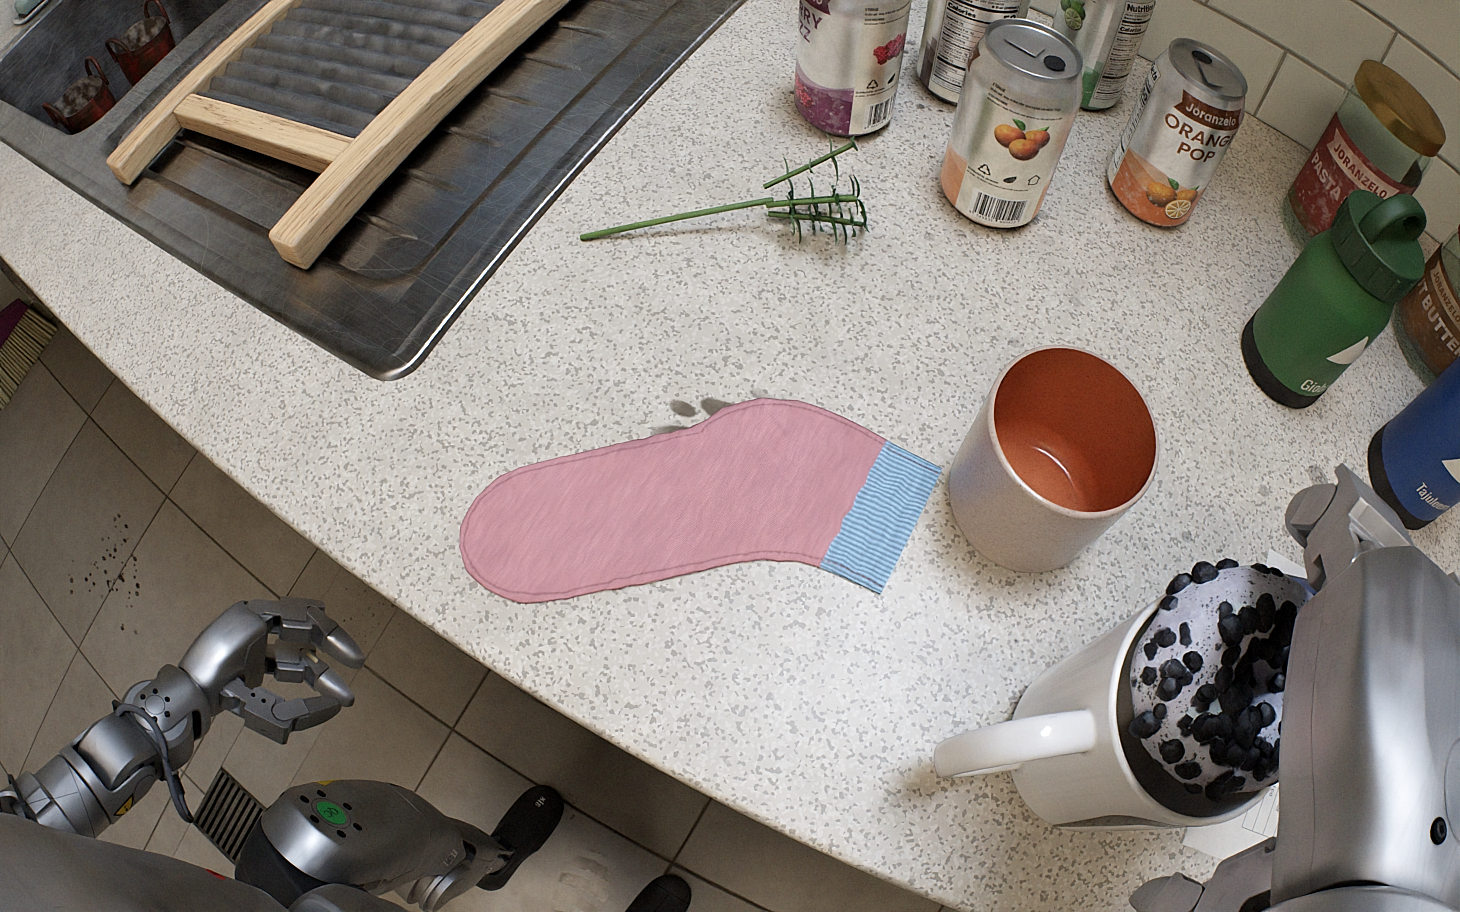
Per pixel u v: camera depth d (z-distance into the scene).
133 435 1.460
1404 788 0.085
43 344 1.584
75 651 1.235
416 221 0.480
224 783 1.147
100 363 1.556
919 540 0.375
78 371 1.550
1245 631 0.202
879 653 0.352
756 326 0.431
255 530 1.358
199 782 1.135
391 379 0.422
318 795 0.540
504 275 0.452
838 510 0.380
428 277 0.451
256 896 0.331
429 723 1.202
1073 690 0.260
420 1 0.568
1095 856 0.301
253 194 0.505
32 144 0.579
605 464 0.395
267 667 0.562
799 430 0.400
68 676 1.208
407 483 0.395
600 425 0.407
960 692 0.342
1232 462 0.387
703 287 0.443
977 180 0.425
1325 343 0.345
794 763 0.331
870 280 0.443
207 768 1.148
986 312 0.433
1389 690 0.099
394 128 0.475
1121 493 0.337
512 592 0.367
